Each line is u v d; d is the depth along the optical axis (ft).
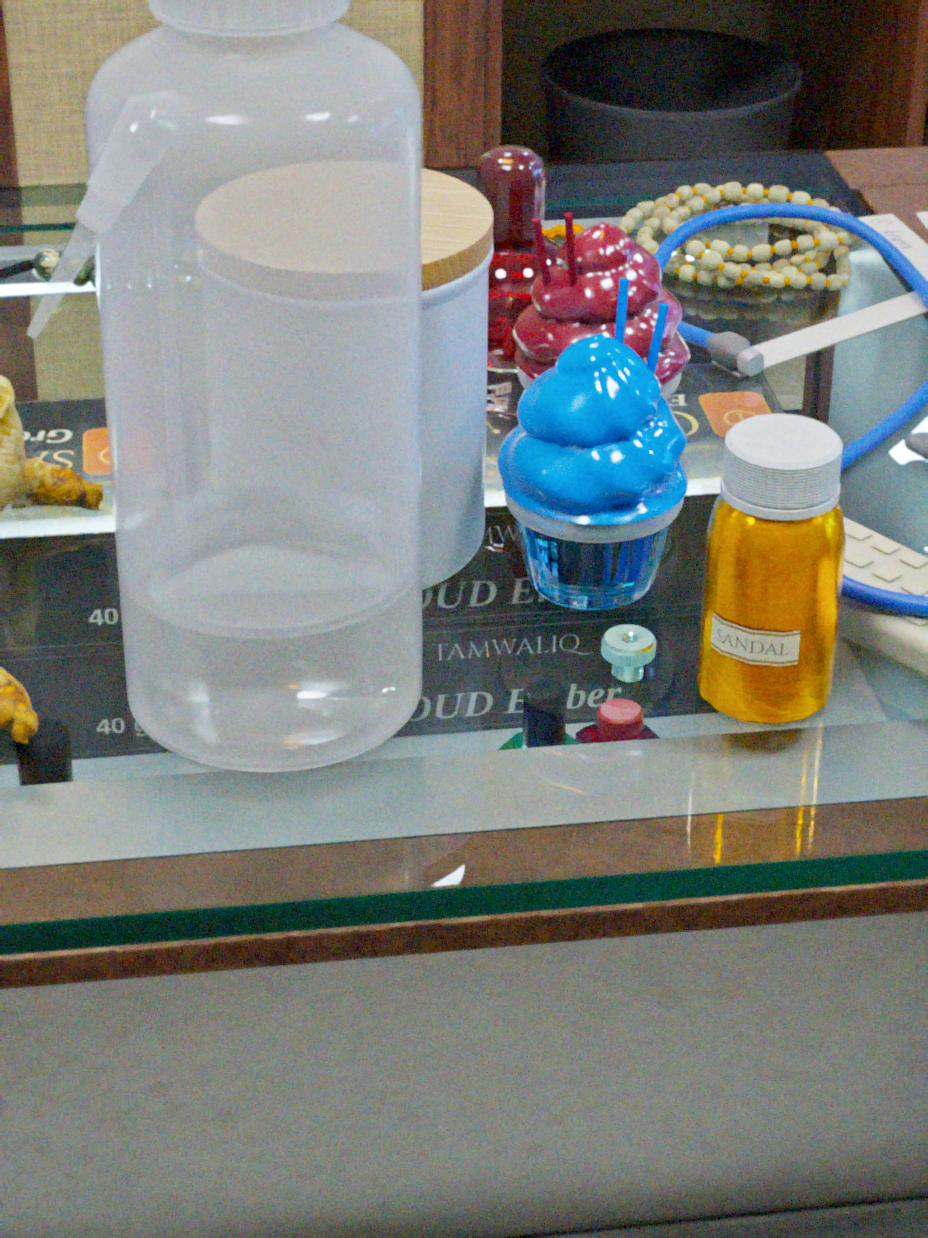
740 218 3.587
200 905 2.386
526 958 2.706
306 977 2.677
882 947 2.769
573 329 2.945
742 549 2.487
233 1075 2.733
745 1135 2.887
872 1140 2.920
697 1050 2.809
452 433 2.727
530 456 2.695
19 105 7.894
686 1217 2.942
